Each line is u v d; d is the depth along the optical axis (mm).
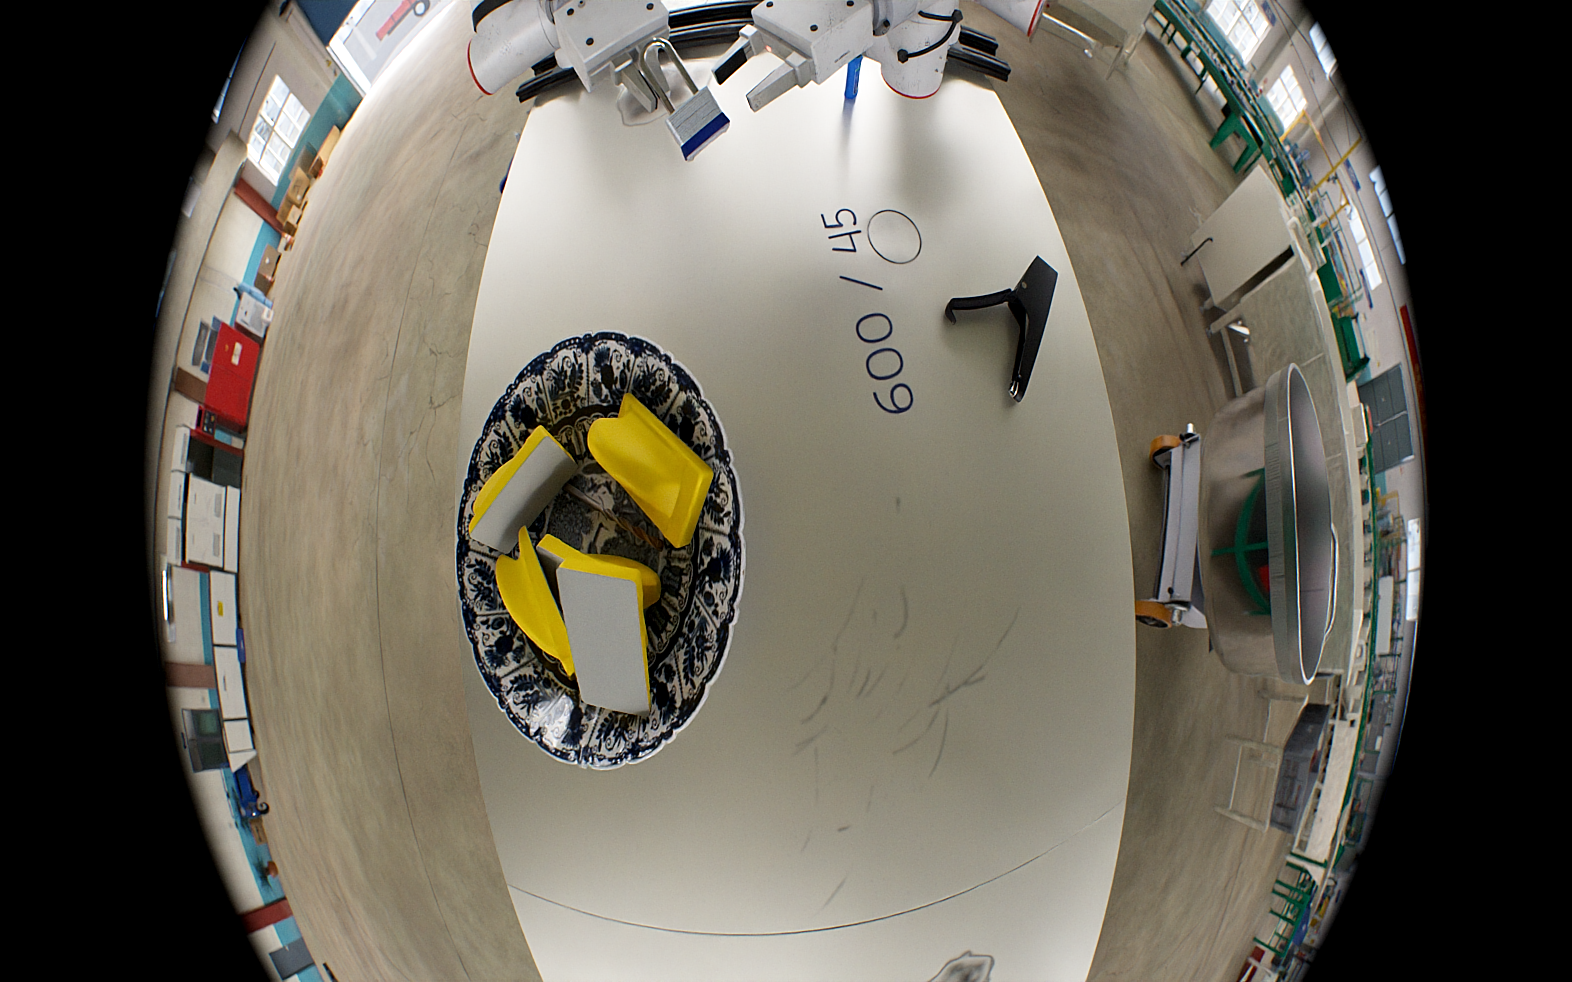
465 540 331
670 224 448
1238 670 550
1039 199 450
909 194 448
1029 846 331
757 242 439
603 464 328
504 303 445
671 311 430
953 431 403
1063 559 380
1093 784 336
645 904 335
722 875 343
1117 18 1054
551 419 378
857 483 398
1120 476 390
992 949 308
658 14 190
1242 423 557
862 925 328
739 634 380
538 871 338
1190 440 901
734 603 311
